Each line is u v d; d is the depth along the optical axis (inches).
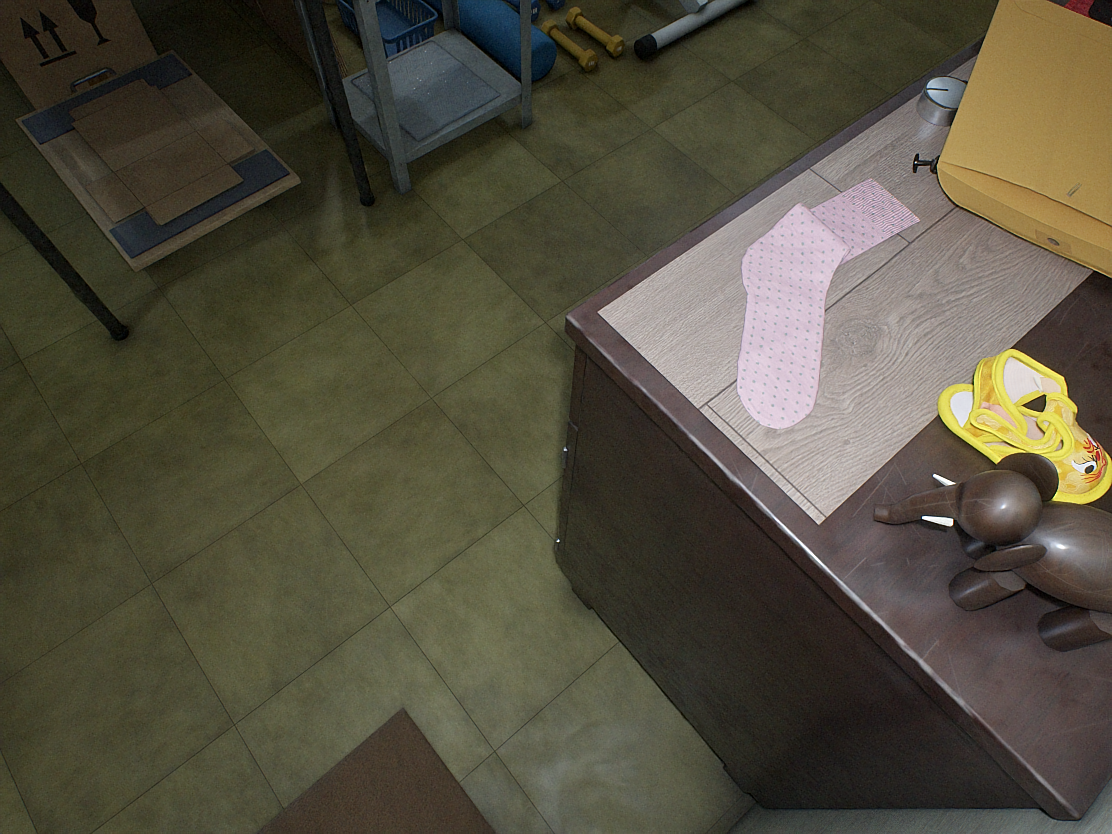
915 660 18.50
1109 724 17.82
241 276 63.07
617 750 46.07
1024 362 20.22
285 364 58.96
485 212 67.31
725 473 20.83
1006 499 16.11
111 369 58.31
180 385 57.78
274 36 78.53
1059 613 18.20
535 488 54.39
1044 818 18.49
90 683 47.13
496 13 74.47
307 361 59.15
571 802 44.62
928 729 20.95
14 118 71.54
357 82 69.47
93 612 49.26
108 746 45.41
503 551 52.03
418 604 50.09
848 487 20.59
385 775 44.92
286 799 44.29
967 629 18.82
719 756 42.38
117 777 44.62
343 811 43.94
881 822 26.58
